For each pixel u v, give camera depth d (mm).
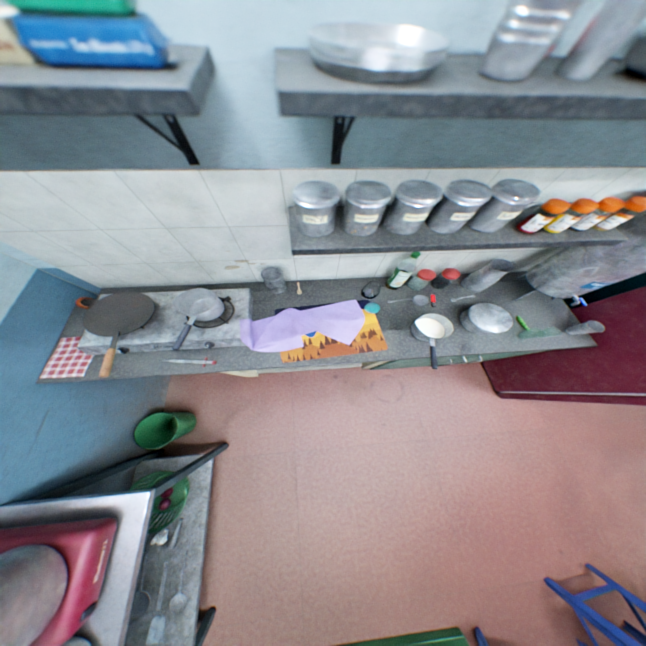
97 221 658
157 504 1113
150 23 259
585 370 1066
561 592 1090
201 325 870
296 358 901
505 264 967
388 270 1069
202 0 307
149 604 945
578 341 986
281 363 890
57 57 264
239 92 404
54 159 490
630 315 900
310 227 560
